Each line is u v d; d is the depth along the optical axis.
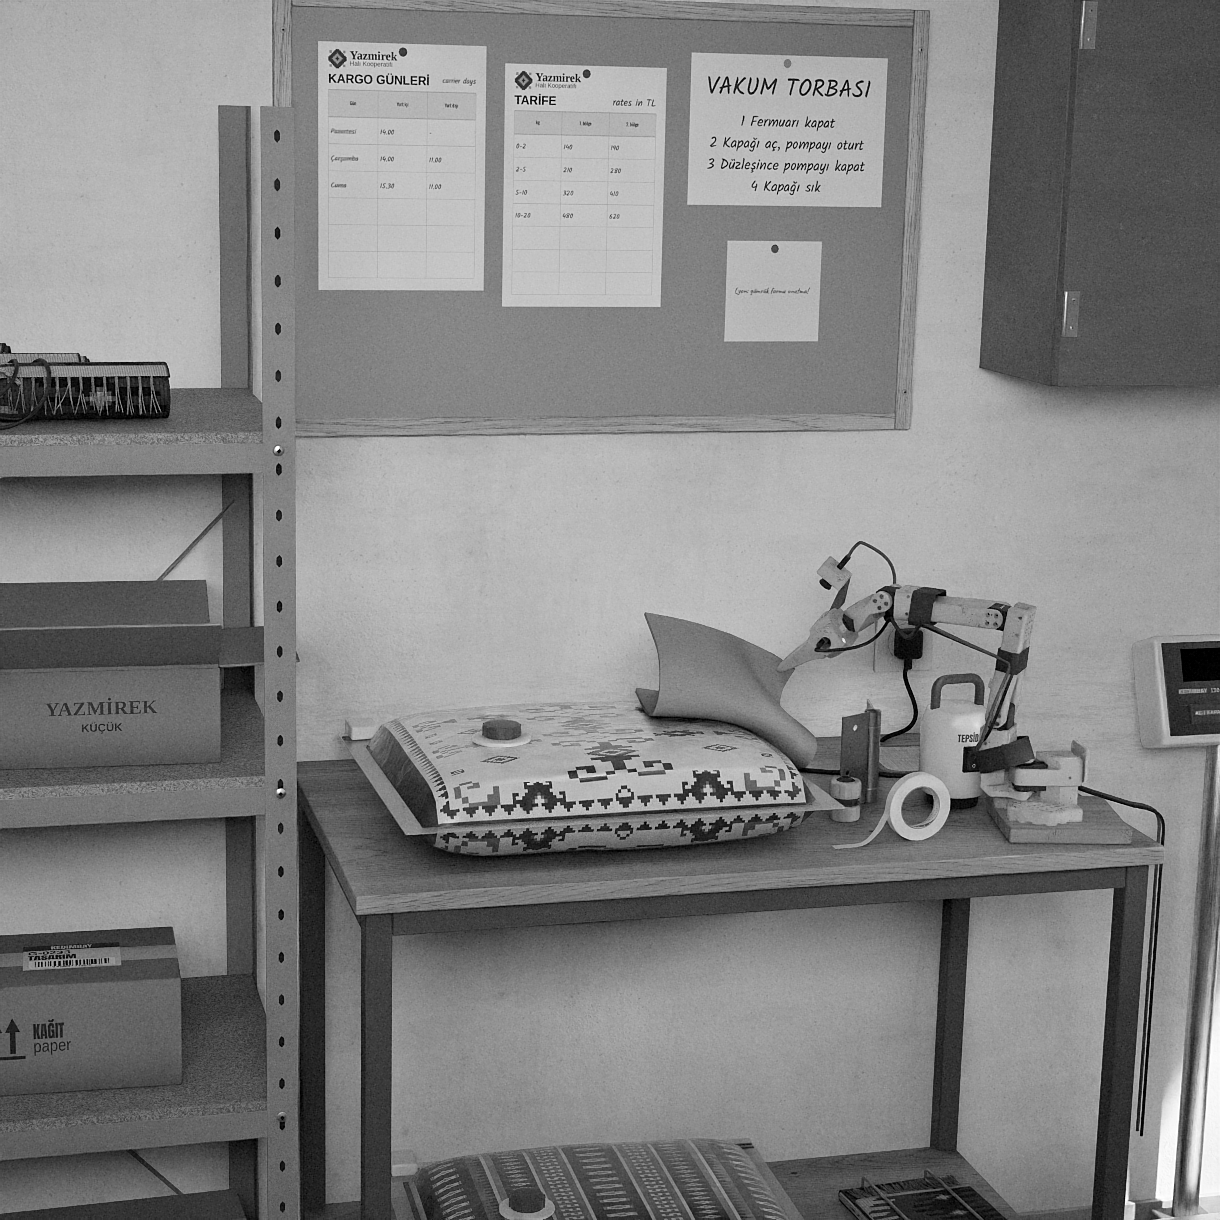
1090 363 2.994
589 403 3.073
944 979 3.350
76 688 2.639
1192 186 2.982
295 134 2.910
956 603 2.834
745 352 3.114
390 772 2.789
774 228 3.090
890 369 3.170
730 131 3.049
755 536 3.183
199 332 2.941
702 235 3.067
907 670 3.250
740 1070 3.337
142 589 2.903
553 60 2.973
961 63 3.125
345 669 3.075
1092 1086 3.490
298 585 3.037
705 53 3.021
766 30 3.035
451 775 2.647
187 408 2.749
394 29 2.915
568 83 2.984
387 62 2.921
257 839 3.090
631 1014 3.277
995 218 3.148
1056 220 2.974
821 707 3.258
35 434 2.506
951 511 3.249
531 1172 3.018
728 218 3.072
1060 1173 3.506
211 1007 2.996
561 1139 3.287
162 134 2.883
